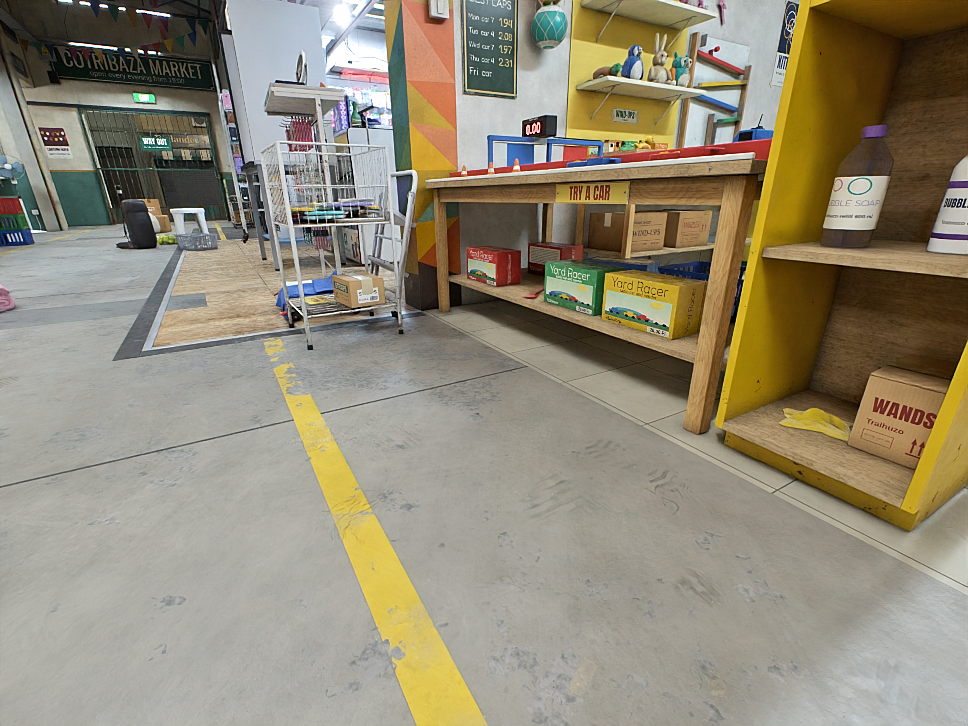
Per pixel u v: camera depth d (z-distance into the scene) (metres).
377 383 1.448
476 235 2.376
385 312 2.330
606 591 0.681
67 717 0.524
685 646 0.597
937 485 0.767
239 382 1.469
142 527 0.826
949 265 0.660
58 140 9.770
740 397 1.019
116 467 1.012
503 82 2.185
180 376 1.525
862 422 0.883
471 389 1.394
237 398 1.352
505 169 1.765
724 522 0.820
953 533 0.787
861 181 0.801
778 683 0.550
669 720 0.513
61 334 2.019
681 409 1.249
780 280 0.950
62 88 9.561
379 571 0.721
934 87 0.879
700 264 1.702
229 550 0.769
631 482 0.936
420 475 0.969
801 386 1.159
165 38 10.064
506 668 0.572
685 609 0.650
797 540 0.775
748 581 0.695
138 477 0.974
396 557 0.749
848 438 0.935
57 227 8.698
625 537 0.787
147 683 0.560
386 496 0.902
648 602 0.662
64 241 6.572
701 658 0.581
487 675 0.564
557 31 2.074
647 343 1.247
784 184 0.852
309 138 2.069
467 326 2.064
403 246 2.082
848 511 0.844
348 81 6.380
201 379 1.497
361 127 3.497
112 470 1.000
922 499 0.743
